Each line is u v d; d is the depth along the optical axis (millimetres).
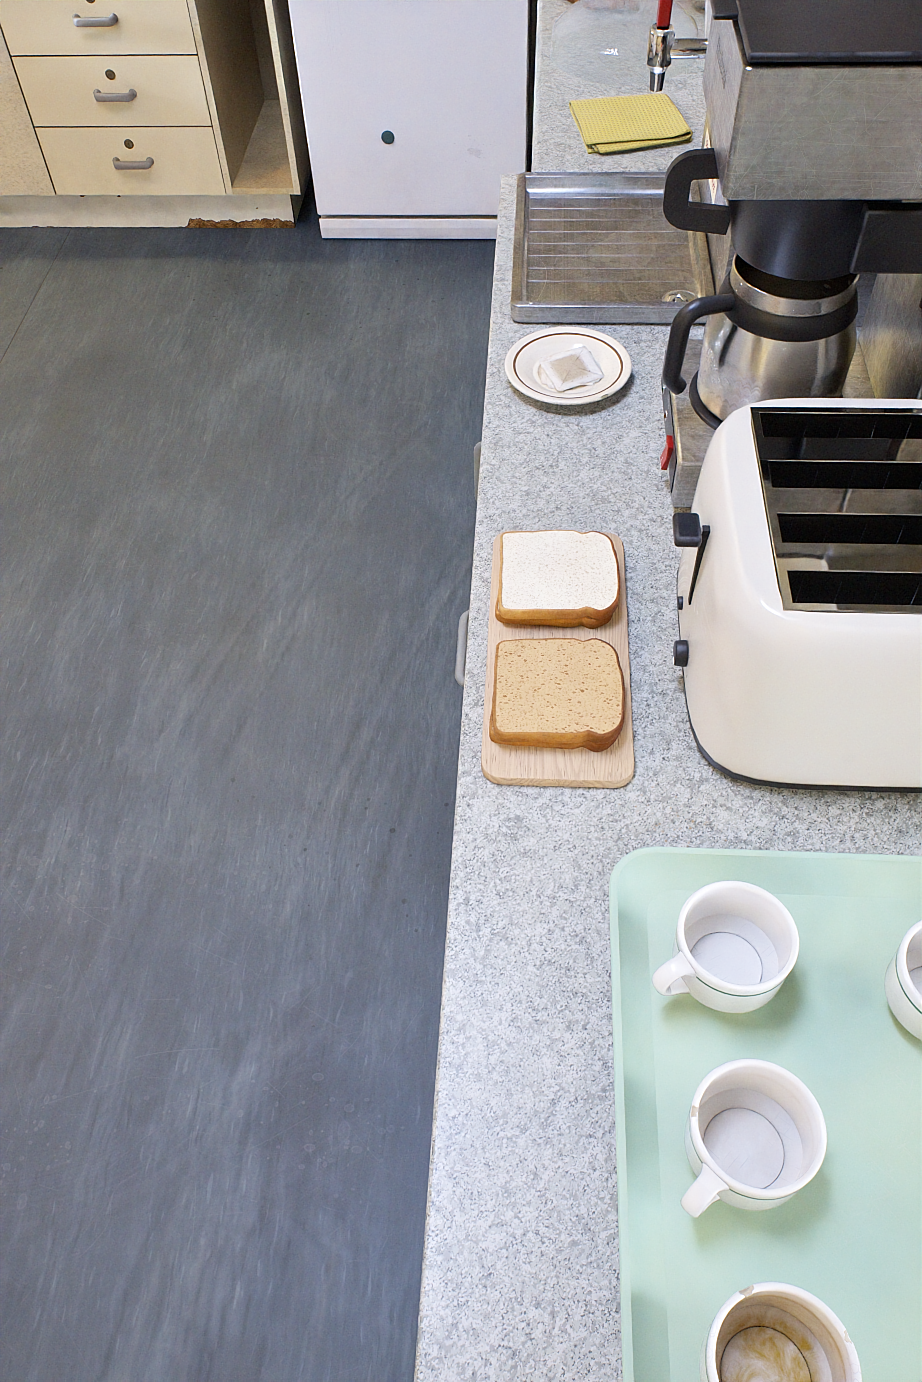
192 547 2402
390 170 2990
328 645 2214
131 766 2043
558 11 1923
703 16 1891
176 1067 1689
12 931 1840
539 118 1674
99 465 2584
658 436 1198
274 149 3230
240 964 1791
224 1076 1678
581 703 929
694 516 883
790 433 934
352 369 2788
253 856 1916
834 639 773
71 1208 1567
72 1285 1505
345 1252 1521
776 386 1025
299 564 2360
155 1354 1451
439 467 2543
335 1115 1637
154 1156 1608
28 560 2392
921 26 791
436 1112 757
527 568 1030
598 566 1028
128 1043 1715
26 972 1794
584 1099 759
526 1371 660
